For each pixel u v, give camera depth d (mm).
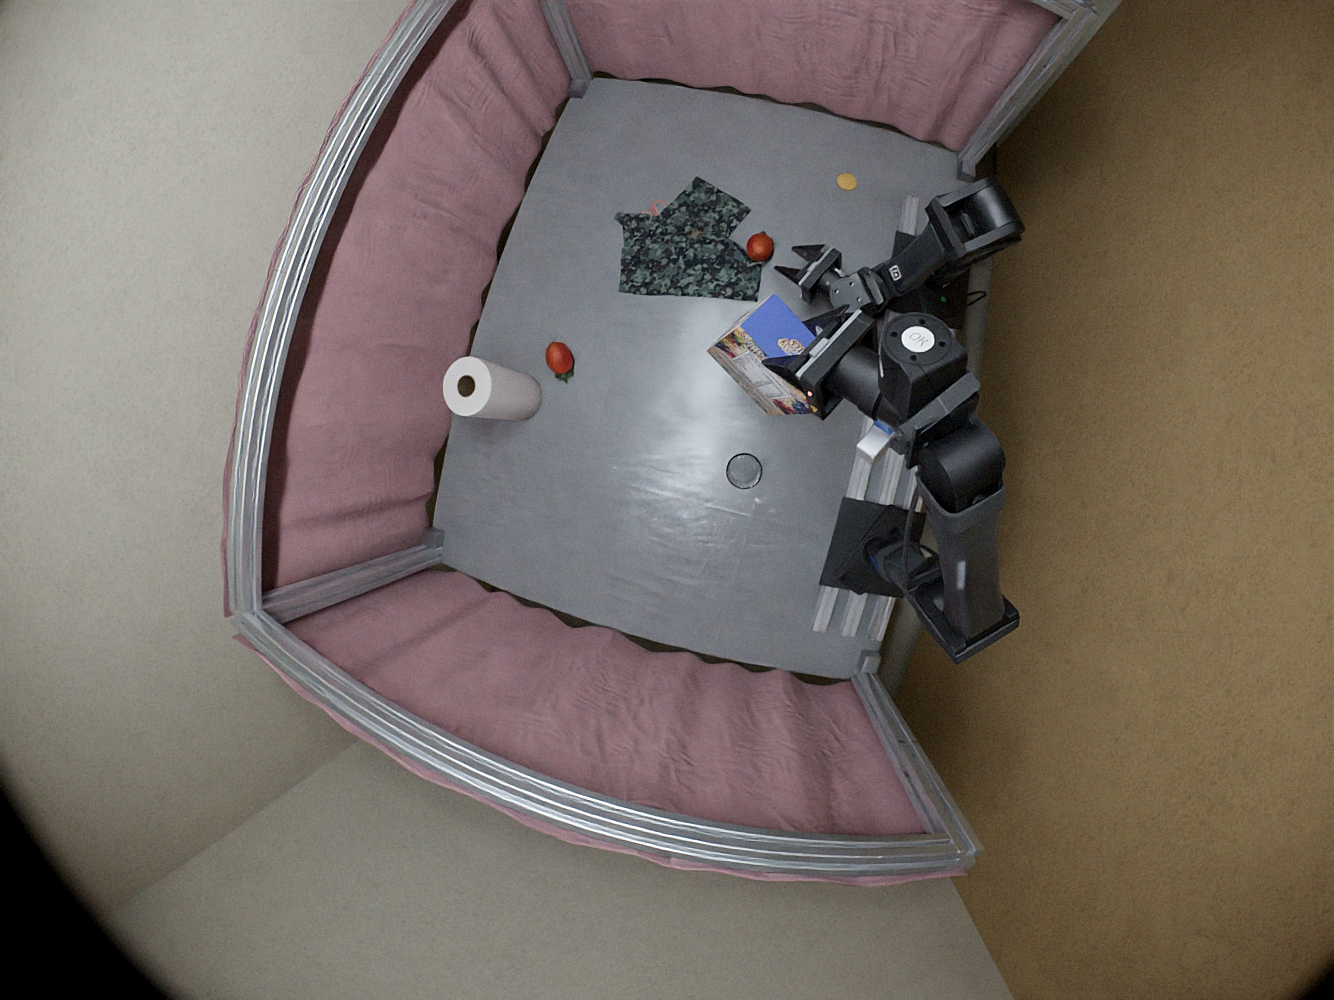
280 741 487
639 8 806
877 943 511
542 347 966
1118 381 902
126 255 230
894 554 690
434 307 813
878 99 949
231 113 329
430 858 516
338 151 424
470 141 749
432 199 719
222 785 286
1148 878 266
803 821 430
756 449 941
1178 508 628
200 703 316
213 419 429
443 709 468
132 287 251
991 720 954
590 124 1032
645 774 480
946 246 585
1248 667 342
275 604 418
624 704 663
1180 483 640
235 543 369
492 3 634
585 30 896
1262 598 370
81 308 171
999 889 550
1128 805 418
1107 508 843
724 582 910
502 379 774
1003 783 776
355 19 468
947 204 564
